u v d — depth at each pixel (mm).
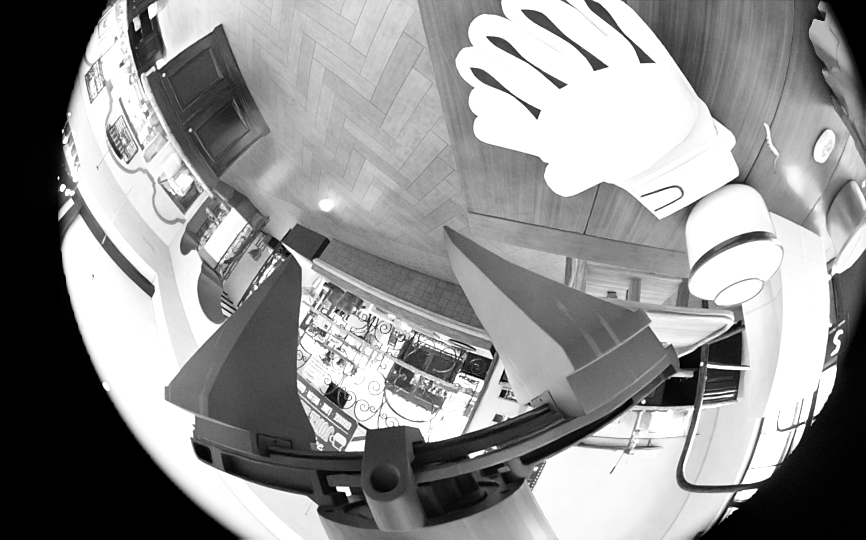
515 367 73
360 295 2874
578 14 115
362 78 1209
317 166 2128
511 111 192
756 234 121
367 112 1387
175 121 1034
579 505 949
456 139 302
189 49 937
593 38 119
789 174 120
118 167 2205
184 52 900
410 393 4395
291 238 3875
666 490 663
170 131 991
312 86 1379
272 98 1636
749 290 140
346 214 2650
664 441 1188
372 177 1876
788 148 108
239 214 5178
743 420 618
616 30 111
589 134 170
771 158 130
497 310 74
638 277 656
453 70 235
